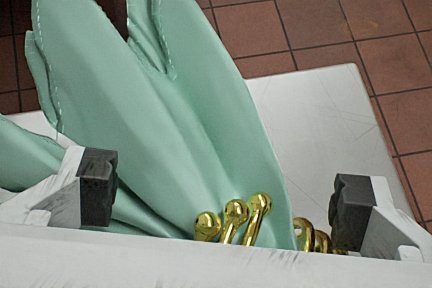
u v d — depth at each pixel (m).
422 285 0.157
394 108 1.509
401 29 1.616
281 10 1.625
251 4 1.629
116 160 0.207
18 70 1.506
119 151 0.216
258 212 0.199
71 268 0.151
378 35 1.604
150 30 0.234
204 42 0.216
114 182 0.210
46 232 0.161
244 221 0.196
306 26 1.606
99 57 0.218
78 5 0.224
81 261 0.153
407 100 1.521
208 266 0.156
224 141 0.215
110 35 0.219
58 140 0.407
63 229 0.163
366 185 0.203
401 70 1.559
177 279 0.152
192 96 0.225
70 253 0.155
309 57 1.563
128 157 0.213
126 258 0.155
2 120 0.233
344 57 1.569
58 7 0.227
